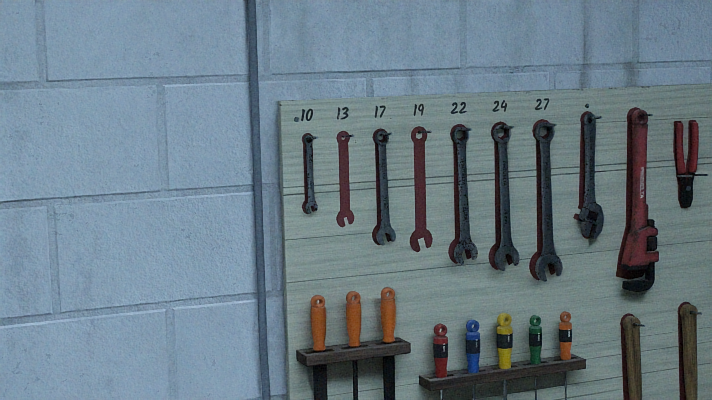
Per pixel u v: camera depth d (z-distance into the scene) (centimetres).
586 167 241.5
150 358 216.0
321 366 221.7
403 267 229.8
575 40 243.2
